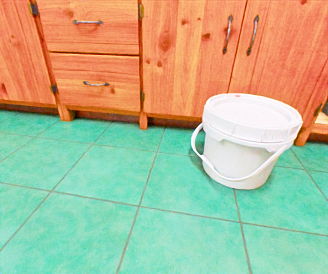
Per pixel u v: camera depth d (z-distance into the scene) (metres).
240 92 0.857
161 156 0.860
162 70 0.869
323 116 0.970
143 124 1.055
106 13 0.790
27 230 0.542
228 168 0.664
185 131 1.062
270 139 0.554
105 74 0.926
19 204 0.619
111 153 0.872
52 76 1.004
